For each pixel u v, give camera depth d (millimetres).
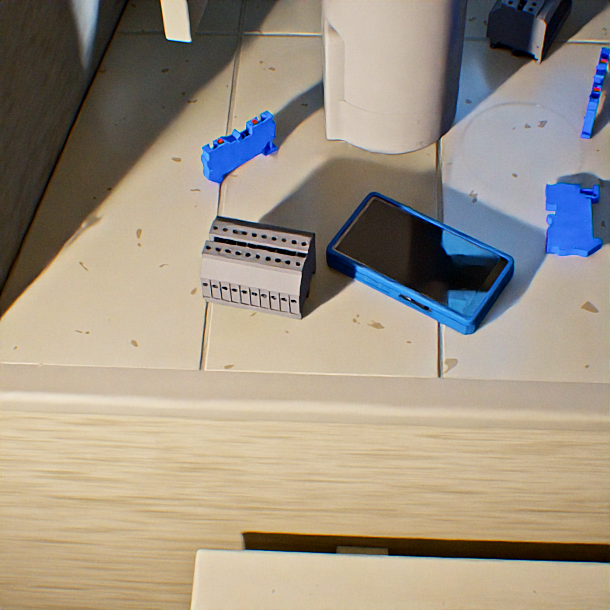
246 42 951
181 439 870
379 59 815
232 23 963
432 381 787
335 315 815
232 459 889
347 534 980
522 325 807
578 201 852
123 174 884
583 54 936
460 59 855
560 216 846
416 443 856
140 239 853
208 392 787
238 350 802
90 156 894
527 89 918
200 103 919
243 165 885
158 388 789
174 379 793
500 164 880
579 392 780
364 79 834
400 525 962
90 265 842
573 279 825
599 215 853
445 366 792
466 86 921
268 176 879
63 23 862
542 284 824
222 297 809
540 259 835
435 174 876
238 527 980
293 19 964
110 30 958
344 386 787
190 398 785
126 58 946
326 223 855
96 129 908
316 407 781
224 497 939
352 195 868
